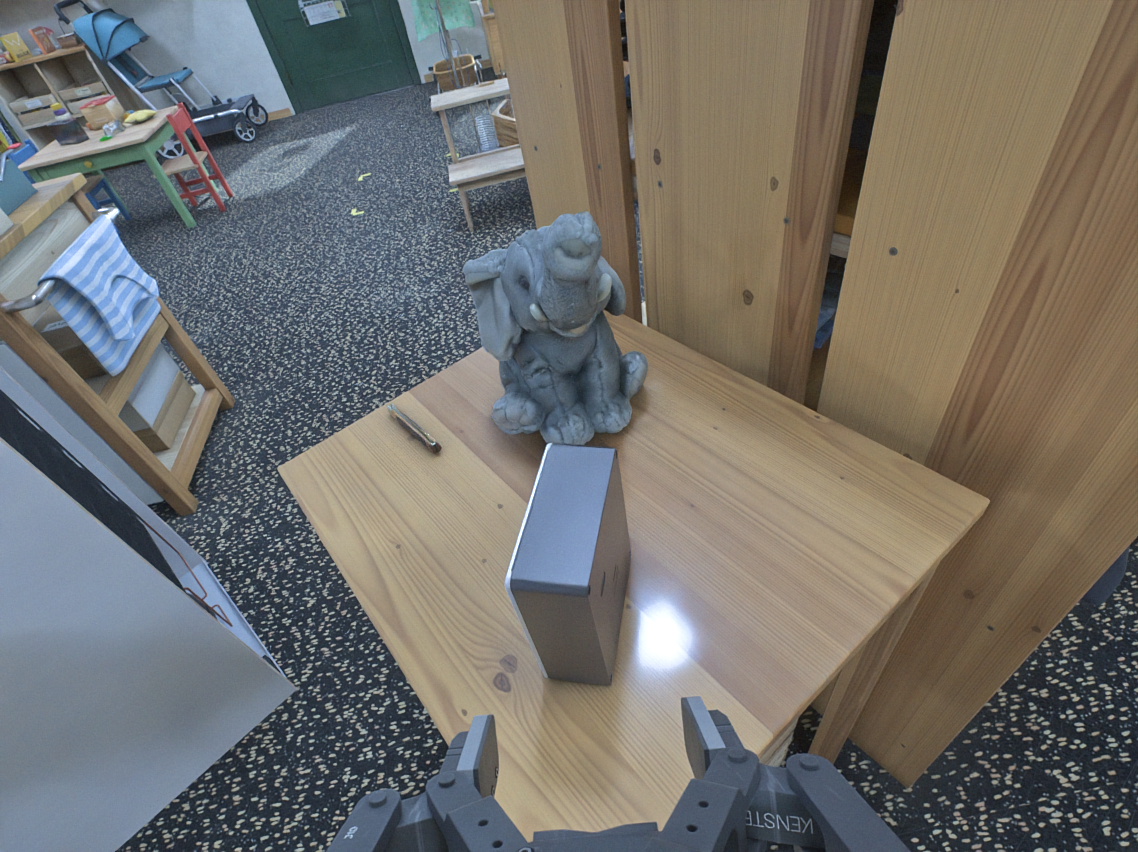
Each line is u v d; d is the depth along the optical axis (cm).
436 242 276.5
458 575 54.3
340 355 222.0
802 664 43.7
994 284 45.5
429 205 309.1
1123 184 36.6
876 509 51.8
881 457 55.6
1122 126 35.2
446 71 410.2
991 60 38.3
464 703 45.9
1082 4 33.8
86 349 154.6
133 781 108.8
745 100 53.4
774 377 69.9
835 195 52.6
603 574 40.5
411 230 290.8
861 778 100.8
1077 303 41.9
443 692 46.8
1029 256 42.6
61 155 312.0
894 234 49.4
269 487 177.2
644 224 73.2
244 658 115.6
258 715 124.4
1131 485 45.7
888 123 45.2
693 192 64.2
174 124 322.3
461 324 222.9
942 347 51.5
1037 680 106.8
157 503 180.7
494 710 45.1
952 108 41.4
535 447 64.3
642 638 47.1
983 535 58.9
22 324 130.4
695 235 67.4
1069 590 54.8
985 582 61.9
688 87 57.4
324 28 461.5
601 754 41.7
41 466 96.7
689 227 67.5
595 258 43.0
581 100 70.0
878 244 51.0
